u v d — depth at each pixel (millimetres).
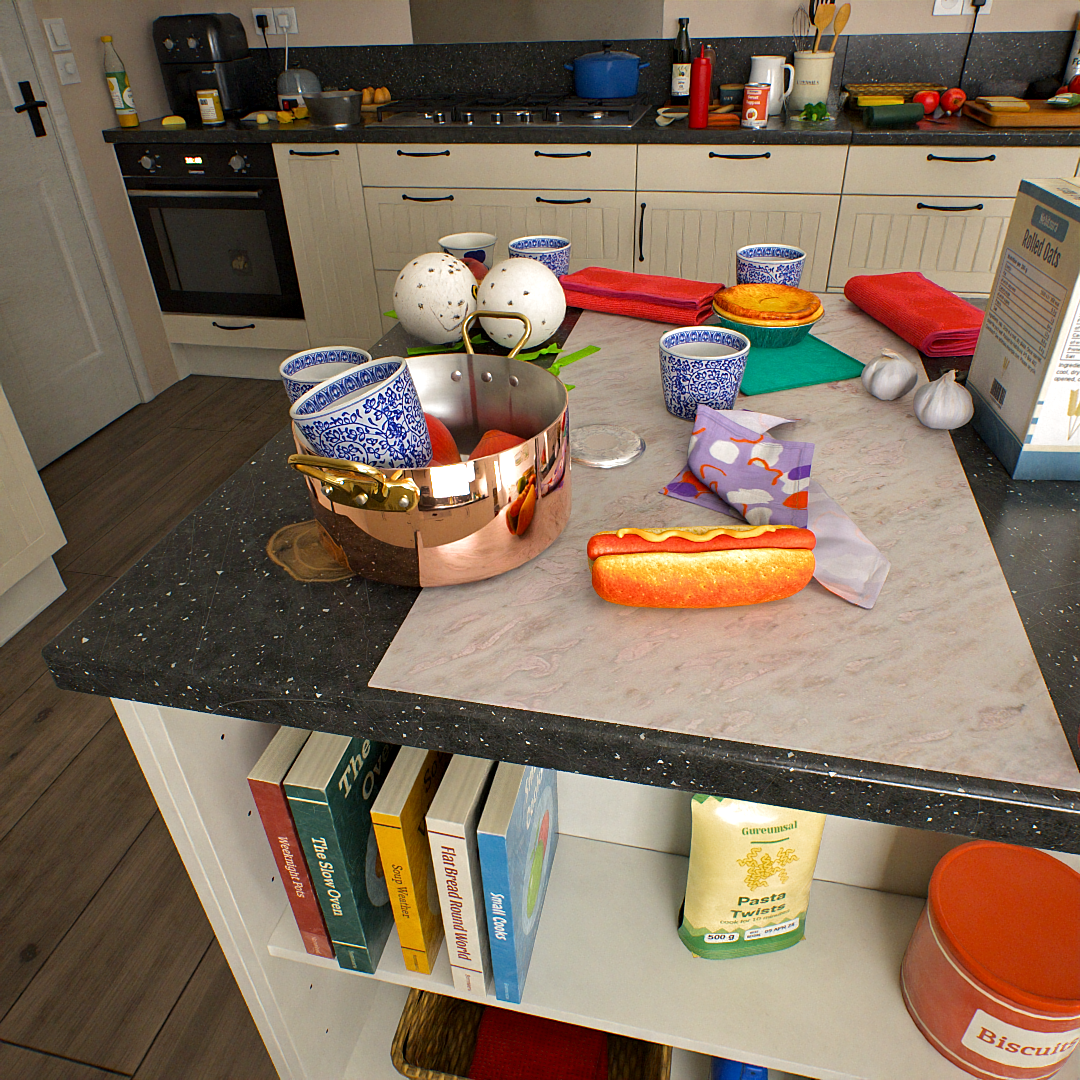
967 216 2351
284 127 2693
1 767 1645
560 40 2862
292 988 838
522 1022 1005
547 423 669
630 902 799
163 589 594
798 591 546
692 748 457
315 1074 916
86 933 1345
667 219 2540
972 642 518
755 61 2525
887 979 730
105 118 2785
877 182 2354
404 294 918
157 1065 1174
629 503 669
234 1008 1238
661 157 2447
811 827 676
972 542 609
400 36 2972
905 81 2690
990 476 692
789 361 899
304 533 649
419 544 550
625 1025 704
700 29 2754
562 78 2915
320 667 520
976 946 621
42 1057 1187
